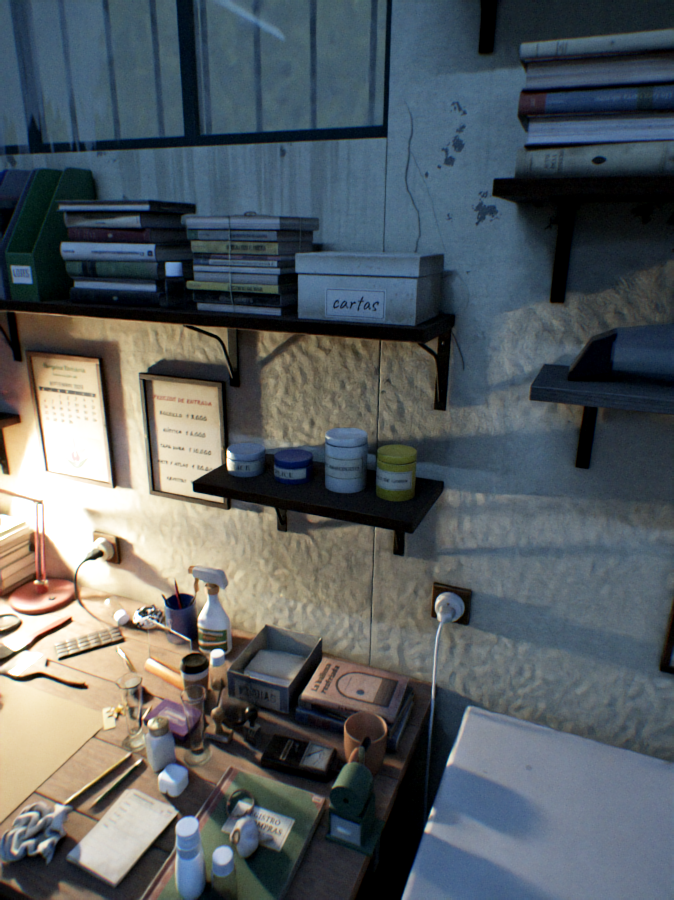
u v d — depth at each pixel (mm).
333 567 1546
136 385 1624
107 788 1227
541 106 913
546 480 1278
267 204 1342
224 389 1511
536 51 894
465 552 1395
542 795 1160
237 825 1077
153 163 1420
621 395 982
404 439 1374
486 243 1193
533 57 899
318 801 1175
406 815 1686
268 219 1141
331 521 1510
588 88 891
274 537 1591
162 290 1312
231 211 1379
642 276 1108
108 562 1857
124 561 1829
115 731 1367
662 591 1252
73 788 1227
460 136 1158
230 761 1293
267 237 1153
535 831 1091
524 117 942
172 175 1410
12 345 1729
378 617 1537
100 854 1085
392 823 1601
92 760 1292
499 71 1104
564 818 1115
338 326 1111
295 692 1443
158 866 1079
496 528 1350
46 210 1455
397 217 1244
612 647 1326
